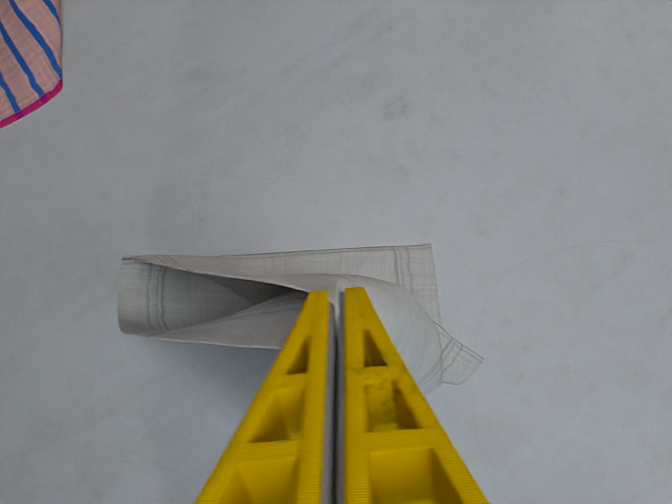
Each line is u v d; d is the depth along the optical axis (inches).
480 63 13.78
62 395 12.98
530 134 13.56
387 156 13.54
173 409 12.92
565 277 13.17
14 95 13.71
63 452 12.84
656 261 13.19
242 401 12.92
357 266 13.15
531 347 12.99
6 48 13.66
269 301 7.23
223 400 12.93
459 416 12.84
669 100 13.62
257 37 13.91
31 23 13.39
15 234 13.42
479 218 13.34
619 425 12.78
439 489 2.76
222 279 8.93
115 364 13.05
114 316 13.17
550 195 13.39
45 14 13.45
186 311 12.46
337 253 13.20
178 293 12.59
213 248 13.33
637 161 13.46
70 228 13.42
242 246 13.33
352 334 3.65
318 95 13.73
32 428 12.90
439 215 13.36
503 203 13.38
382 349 3.46
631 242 13.24
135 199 13.48
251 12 13.99
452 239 13.29
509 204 13.37
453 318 13.09
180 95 13.76
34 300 13.24
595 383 12.89
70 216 13.45
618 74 13.71
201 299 12.80
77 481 12.76
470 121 13.61
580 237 13.27
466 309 13.11
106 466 12.79
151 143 13.63
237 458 2.82
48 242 13.39
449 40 13.85
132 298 12.02
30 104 13.70
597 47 13.79
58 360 13.07
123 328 10.91
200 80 13.80
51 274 13.30
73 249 13.36
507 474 12.68
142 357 13.06
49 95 13.69
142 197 13.49
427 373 11.52
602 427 12.77
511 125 13.59
